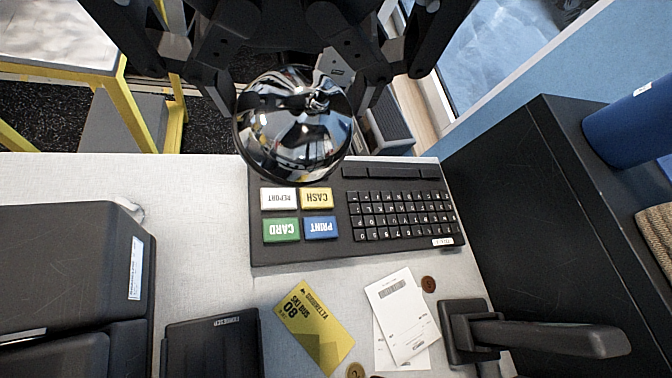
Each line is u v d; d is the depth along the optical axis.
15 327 0.149
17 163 0.287
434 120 1.330
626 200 0.300
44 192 0.284
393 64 0.135
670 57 0.519
